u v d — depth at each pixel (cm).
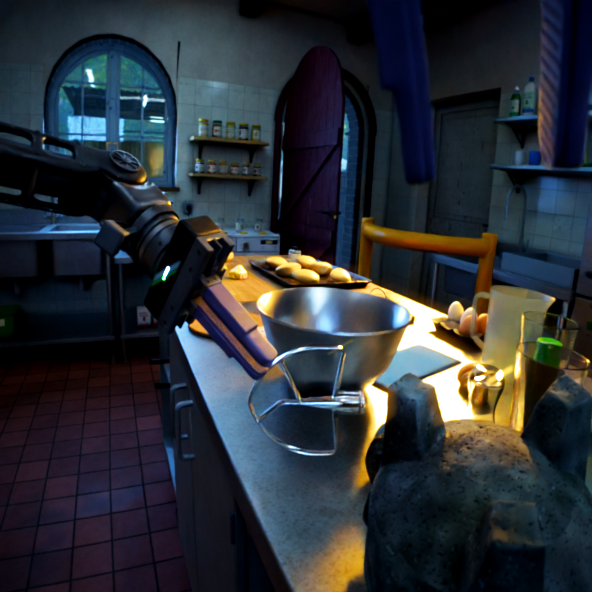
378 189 439.2
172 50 322.0
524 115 261.5
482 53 312.8
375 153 428.2
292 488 45.5
